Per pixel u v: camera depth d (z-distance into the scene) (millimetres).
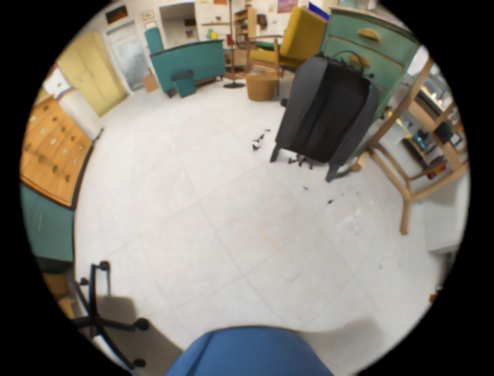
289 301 256
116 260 279
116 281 227
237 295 275
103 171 534
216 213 419
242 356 83
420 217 301
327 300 236
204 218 409
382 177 496
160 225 386
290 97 273
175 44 2730
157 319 186
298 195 452
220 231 387
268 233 383
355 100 231
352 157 570
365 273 256
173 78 763
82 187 460
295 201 440
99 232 325
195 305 246
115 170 533
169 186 474
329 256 324
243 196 453
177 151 582
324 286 268
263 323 216
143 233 362
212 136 632
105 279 212
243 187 472
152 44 470
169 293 257
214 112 779
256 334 164
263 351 97
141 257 311
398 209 374
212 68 1023
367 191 450
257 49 1892
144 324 140
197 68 935
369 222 368
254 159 544
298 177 495
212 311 240
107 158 603
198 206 431
